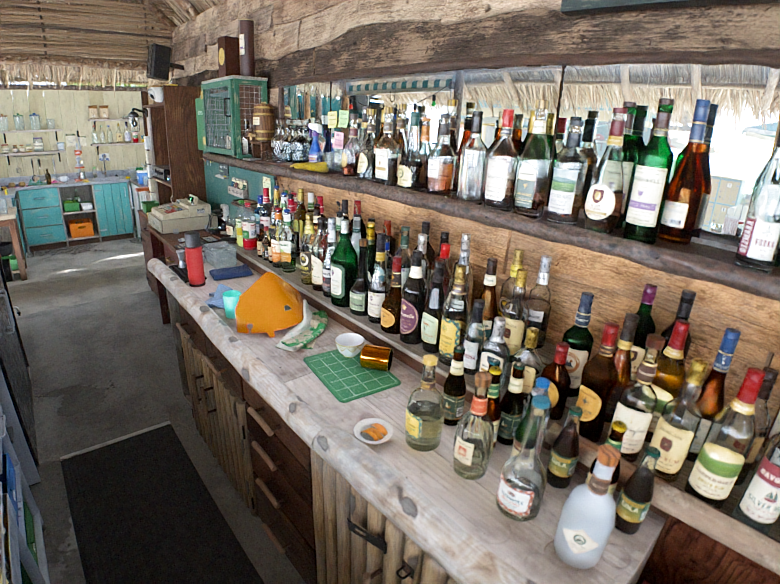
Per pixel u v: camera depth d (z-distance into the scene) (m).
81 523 1.773
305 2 2.133
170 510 1.906
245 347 1.435
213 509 1.938
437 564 0.850
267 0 2.385
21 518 1.352
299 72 2.331
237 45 2.672
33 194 5.296
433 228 1.757
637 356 1.120
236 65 2.707
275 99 2.549
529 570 0.773
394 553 0.961
